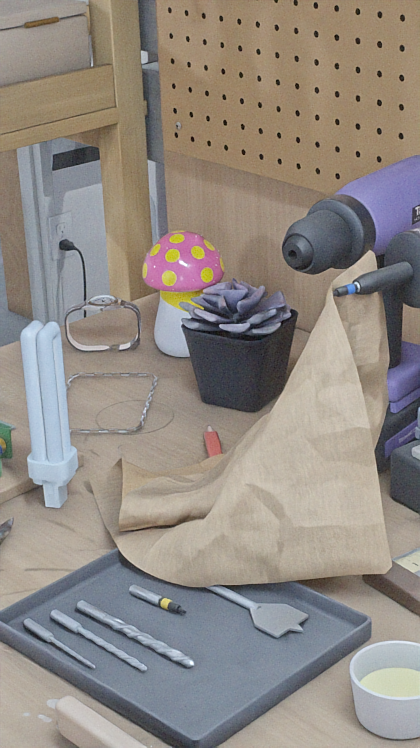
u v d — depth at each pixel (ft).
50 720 2.941
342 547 3.202
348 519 3.191
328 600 3.212
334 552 3.207
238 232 4.903
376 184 3.638
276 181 4.679
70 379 4.449
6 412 4.292
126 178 5.093
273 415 3.241
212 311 4.272
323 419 3.178
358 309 3.307
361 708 2.843
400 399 3.837
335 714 2.919
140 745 2.703
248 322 4.095
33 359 3.557
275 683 3.006
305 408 3.193
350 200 3.558
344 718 2.906
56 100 4.804
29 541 3.599
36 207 11.619
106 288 12.239
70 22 4.855
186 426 4.154
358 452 3.176
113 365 4.576
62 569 3.472
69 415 4.254
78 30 4.886
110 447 4.053
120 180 5.089
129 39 4.927
